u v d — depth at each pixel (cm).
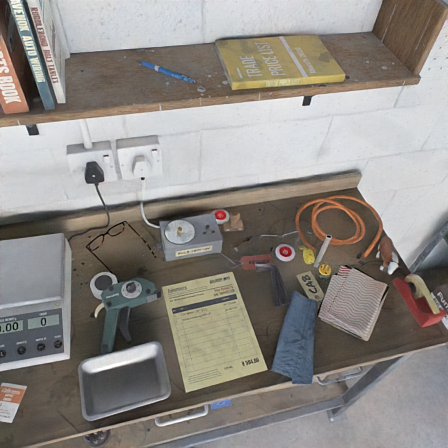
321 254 114.6
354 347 105.0
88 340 102.4
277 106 110.2
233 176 128.0
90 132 101.9
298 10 90.3
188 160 117.6
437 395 186.5
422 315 107.6
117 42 86.0
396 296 115.2
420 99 121.2
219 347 103.0
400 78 85.5
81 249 119.7
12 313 97.3
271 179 133.5
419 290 109.9
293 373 99.4
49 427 89.5
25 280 100.1
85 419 90.9
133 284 106.9
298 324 107.7
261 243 124.5
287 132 118.5
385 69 87.5
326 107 114.8
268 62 83.7
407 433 175.6
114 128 102.8
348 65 87.8
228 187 131.3
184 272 116.5
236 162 123.1
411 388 187.9
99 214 120.7
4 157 101.4
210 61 85.8
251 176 129.8
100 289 107.3
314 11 91.4
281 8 89.0
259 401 161.8
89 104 74.2
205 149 115.9
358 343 105.7
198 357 101.1
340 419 177.3
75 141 103.0
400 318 110.9
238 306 110.5
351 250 124.7
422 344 106.4
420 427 177.5
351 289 114.3
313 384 167.1
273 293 113.7
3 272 101.2
